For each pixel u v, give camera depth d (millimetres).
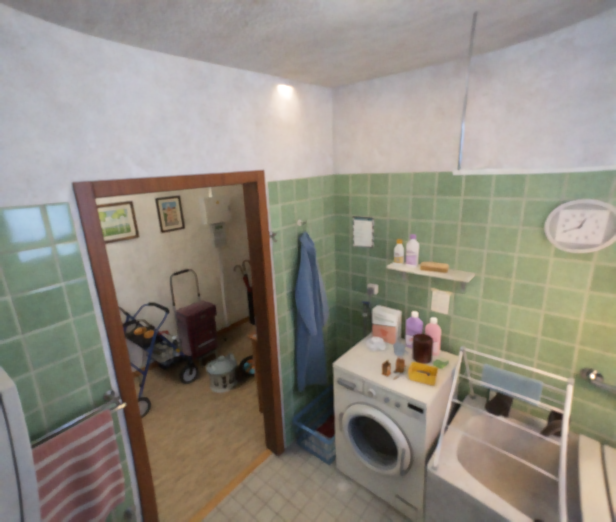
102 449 1432
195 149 1707
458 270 2166
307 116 2287
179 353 3329
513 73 1773
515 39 1666
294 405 2642
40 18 1230
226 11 1135
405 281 2418
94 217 1400
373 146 2341
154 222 3542
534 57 1716
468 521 1719
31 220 1260
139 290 3530
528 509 2062
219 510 2218
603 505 1646
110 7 1109
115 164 1445
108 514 1499
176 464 2563
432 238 2224
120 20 1194
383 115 2247
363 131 2363
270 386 2426
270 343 2318
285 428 2599
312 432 2466
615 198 1651
